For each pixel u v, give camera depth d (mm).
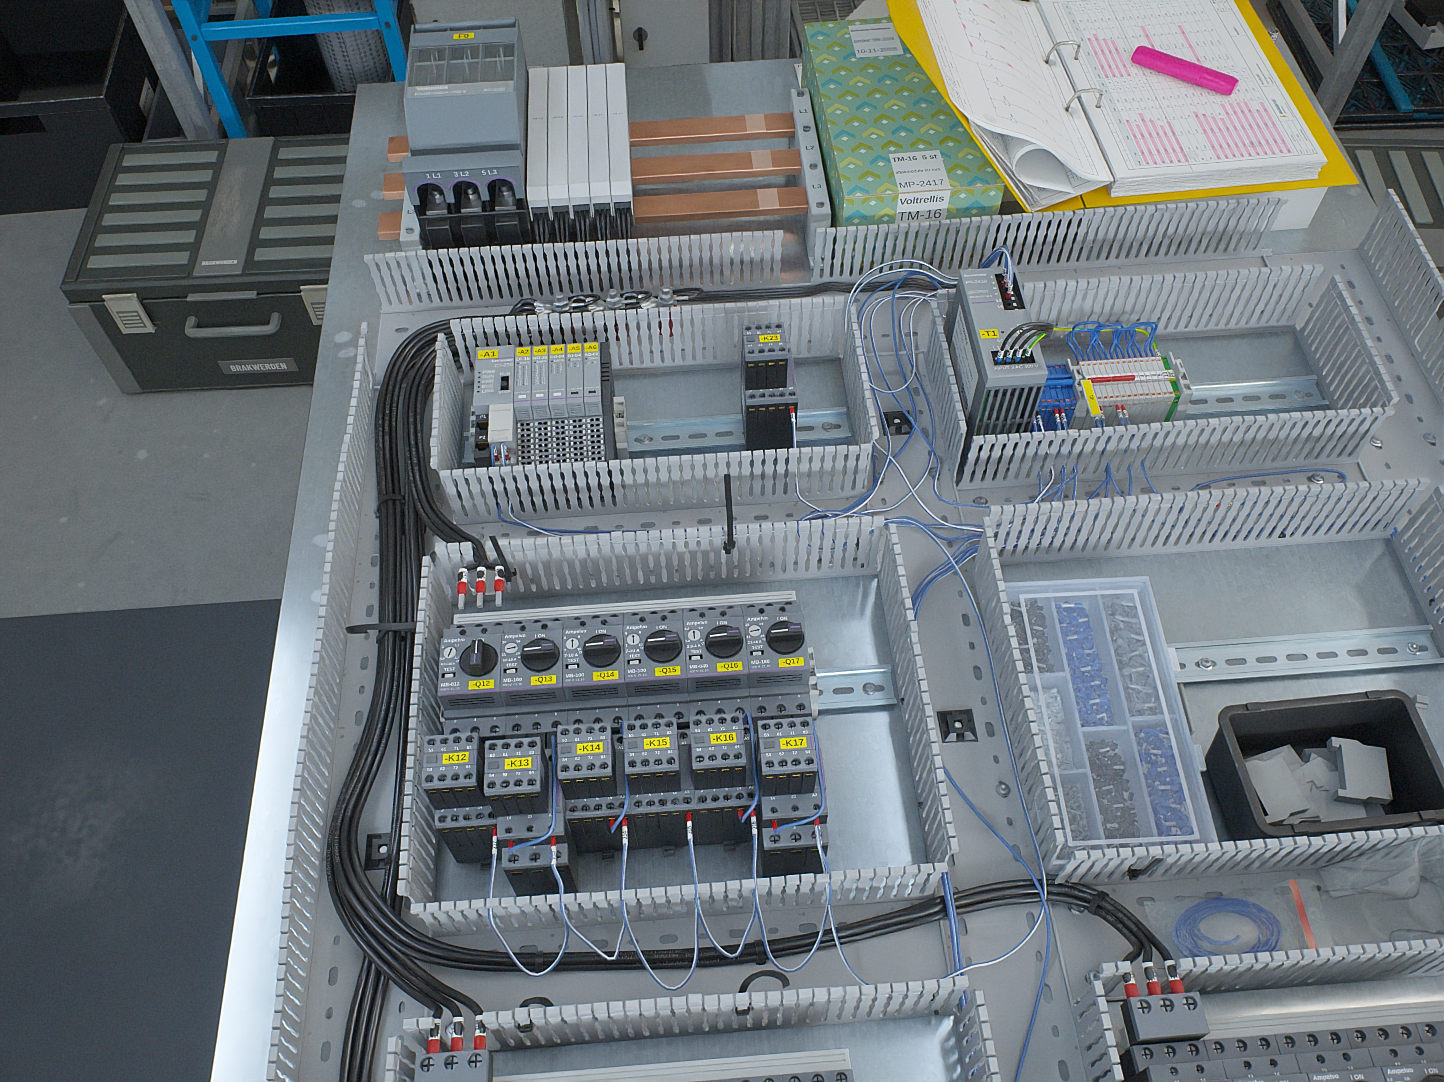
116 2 2750
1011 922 861
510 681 869
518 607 1015
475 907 796
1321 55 2590
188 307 2130
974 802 911
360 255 1253
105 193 2206
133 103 2552
